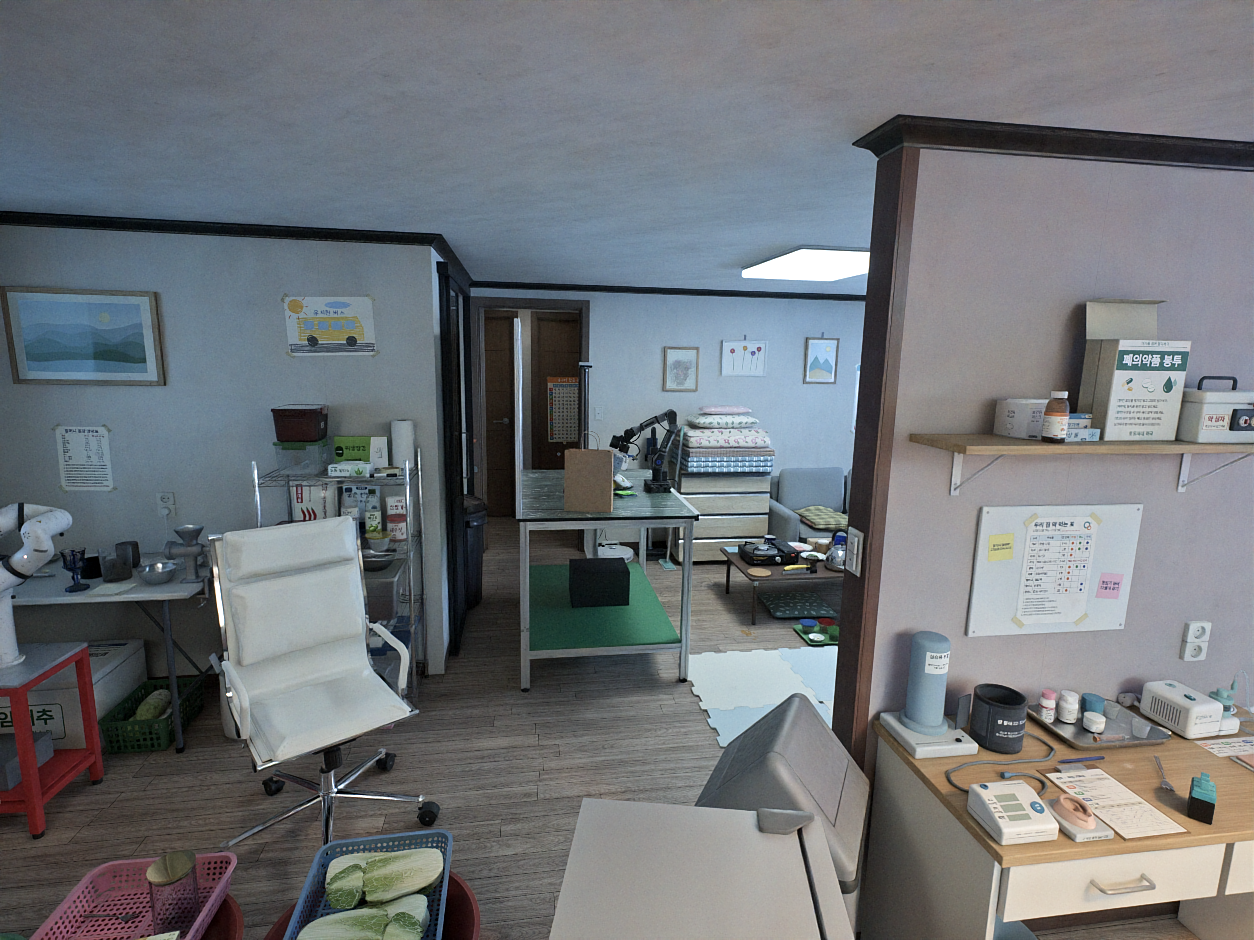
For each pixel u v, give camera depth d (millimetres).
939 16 1047
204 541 3221
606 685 3444
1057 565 1788
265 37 1167
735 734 3007
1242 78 1259
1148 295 1706
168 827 2382
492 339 6549
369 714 2204
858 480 1740
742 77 1287
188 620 3274
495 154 1825
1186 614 1906
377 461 3163
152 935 1717
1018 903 1356
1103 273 1674
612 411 5569
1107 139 1570
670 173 1979
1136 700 1890
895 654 1774
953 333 1638
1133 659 1904
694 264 3968
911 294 1602
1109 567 1818
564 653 3365
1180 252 1699
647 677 3538
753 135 1623
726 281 4852
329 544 2461
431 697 3292
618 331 5459
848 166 1871
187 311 3033
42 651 2448
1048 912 1373
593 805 1263
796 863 1131
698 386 5650
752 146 1709
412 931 1642
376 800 2375
